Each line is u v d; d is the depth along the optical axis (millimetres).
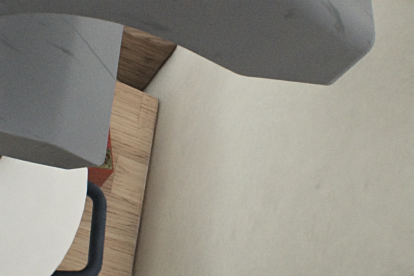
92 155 182
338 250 285
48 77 169
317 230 306
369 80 312
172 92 606
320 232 303
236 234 381
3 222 296
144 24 112
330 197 306
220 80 501
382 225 264
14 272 291
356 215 283
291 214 333
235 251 374
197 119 516
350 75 330
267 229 350
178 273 437
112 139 572
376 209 271
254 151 400
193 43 118
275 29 118
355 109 314
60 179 326
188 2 107
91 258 374
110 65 201
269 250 339
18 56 163
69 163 181
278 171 363
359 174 292
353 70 329
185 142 522
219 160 445
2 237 292
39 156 173
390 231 258
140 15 109
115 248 518
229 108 463
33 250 301
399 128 277
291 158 355
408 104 278
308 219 316
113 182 549
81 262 495
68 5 107
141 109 609
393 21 312
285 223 335
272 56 127
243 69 130
